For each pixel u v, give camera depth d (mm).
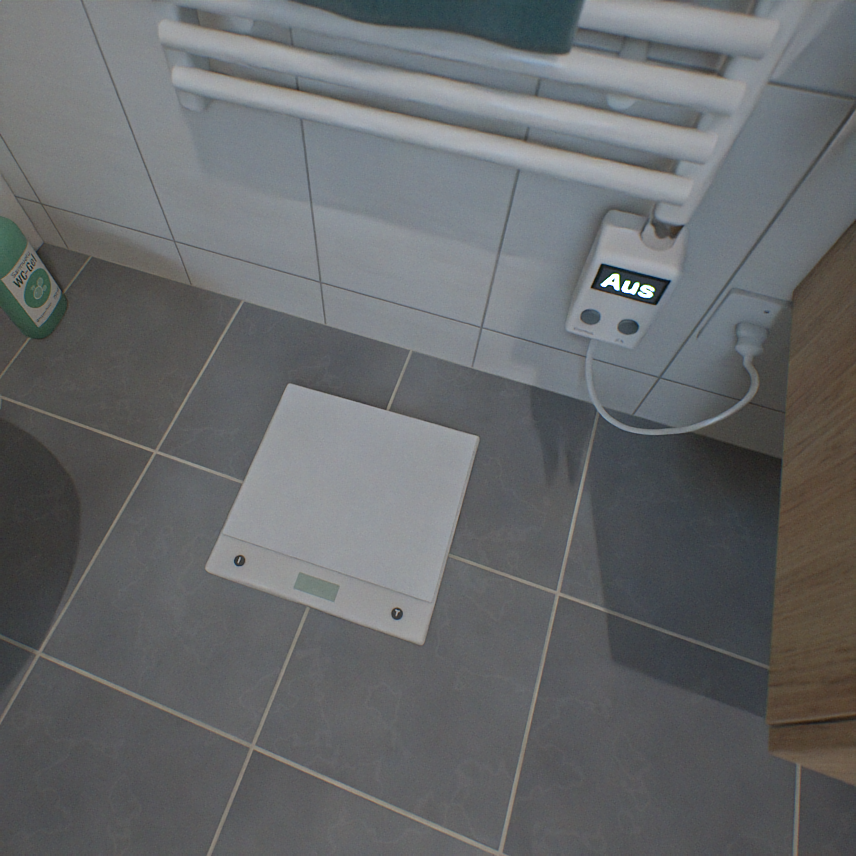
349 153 717
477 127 633
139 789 717
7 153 946
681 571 824
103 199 957
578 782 712
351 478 865
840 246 585
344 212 798
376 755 729
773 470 889
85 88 778
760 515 858
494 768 720
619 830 690
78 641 795
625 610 802
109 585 828
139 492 890
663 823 693
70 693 766
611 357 848
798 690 441
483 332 900
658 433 775
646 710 746
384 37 477
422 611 782
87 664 782
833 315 558
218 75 573
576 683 762
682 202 503
